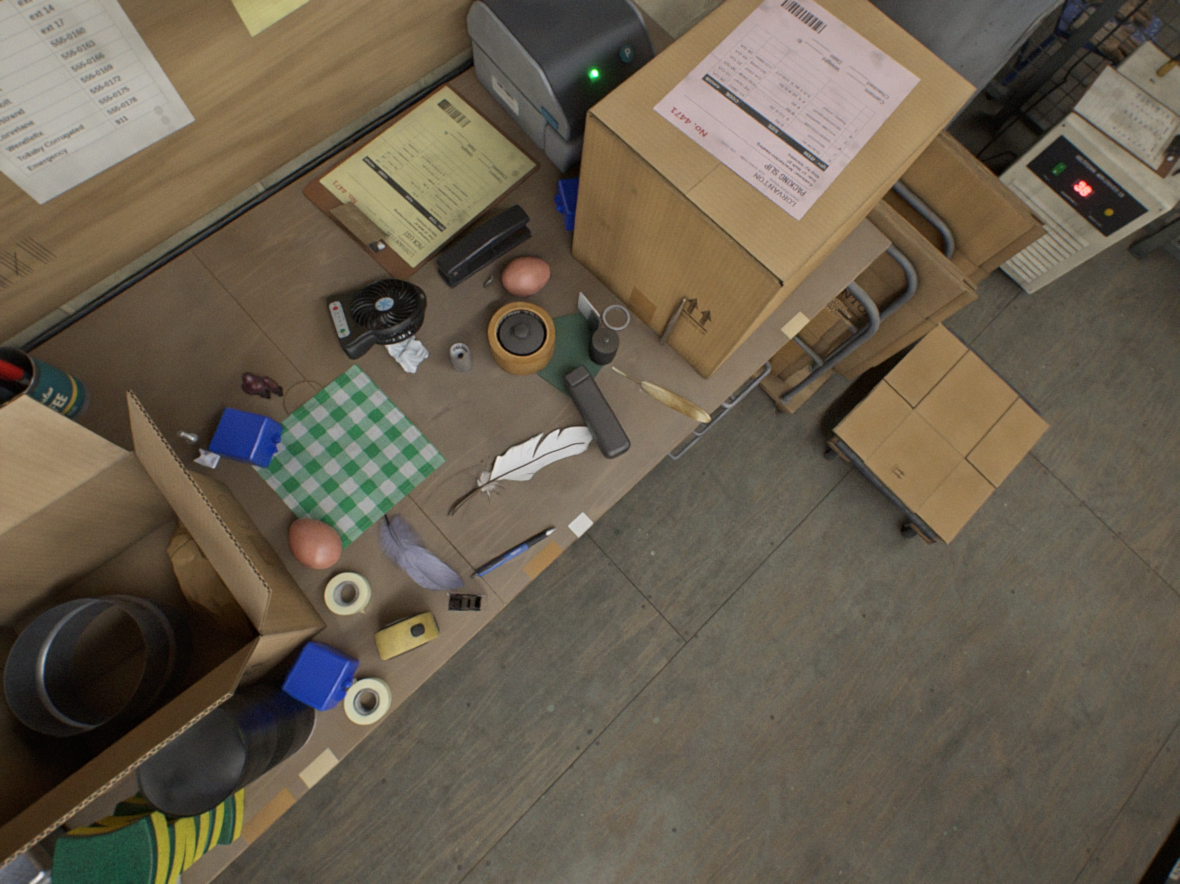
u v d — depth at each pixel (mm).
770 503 1858
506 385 922
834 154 712
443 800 1573
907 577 1847
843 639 1781
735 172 693
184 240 990
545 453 901
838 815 1663
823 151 712
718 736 1680
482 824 1569
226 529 544
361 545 844
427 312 937
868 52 756
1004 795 1722
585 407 879
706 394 952
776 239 677
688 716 1685
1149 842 1732
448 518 865
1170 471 2030
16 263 788
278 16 788
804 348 1625
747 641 1751
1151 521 1978
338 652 778
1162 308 2189
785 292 818
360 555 840
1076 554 1923
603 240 875
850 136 721
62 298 872
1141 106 1706
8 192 720
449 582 837
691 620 1749
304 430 872
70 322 914
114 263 889
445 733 1611
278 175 1026
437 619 830
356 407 888
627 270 887
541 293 964
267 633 632
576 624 1713
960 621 1831
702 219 682
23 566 685
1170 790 1774
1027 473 1973
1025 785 1734
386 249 952
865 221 1062
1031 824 1710
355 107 986
